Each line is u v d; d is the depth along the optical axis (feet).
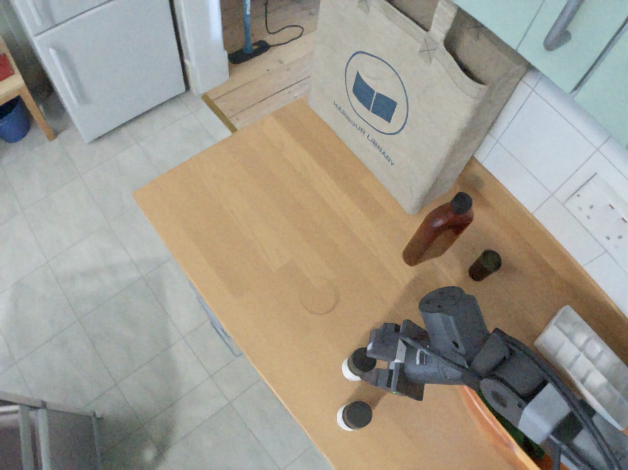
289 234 2.821
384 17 2.110
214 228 2.785
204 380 5.164
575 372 2.594
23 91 5.384
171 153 6.512
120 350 5.196
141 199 2.821
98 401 4.897
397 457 2.300
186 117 6.836
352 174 3.072
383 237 2.882
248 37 7.250
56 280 5.474
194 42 6.100
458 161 2.612
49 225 5.798
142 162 6.394
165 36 5.766
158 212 2.793
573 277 2.791
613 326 2.693
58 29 4.557
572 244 2.697
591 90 1.058
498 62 2.151
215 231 2.777
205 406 5.033
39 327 5.179
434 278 2.792
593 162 2.248
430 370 1.827
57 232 5.767
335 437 2.319
